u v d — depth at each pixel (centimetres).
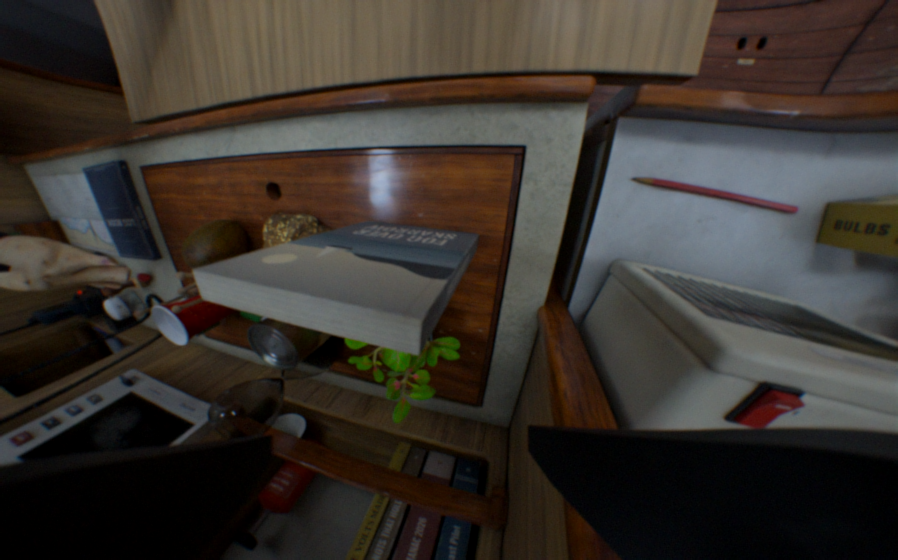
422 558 25.3
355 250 18.5
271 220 32.2
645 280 18.0
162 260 46.9
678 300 14.5
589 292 27.0
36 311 52.9
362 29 22.9
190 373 47.5
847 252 18.3
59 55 99.8
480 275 29.7
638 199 22.1
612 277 23.2
